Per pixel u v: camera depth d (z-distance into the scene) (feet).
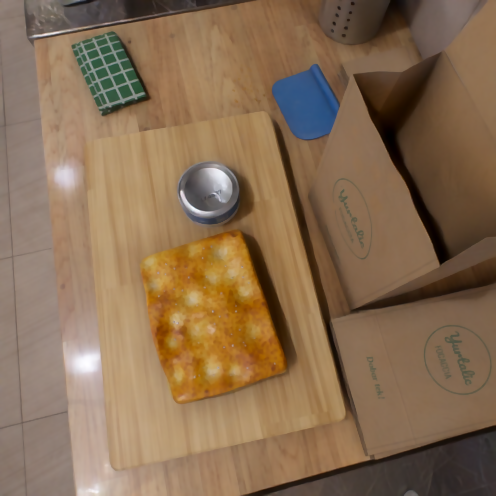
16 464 4.104
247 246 1.656
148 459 1.516
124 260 1.759
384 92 1.234
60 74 2.207
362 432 1.564
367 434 1.561
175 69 2.222
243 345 1.517
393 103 1.335
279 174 1.896
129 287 1.722
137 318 1.681
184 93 2.173
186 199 1.718
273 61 2.244
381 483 1.596
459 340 1.676
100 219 1.819
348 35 2.218
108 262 1.756
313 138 2.077
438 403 1.595
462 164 1.227
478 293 1.739
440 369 1.640
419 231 1.021
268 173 1.897
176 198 1.853
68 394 1.692
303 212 1.959
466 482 1.599
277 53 2.261
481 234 1.217
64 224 1.932
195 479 1.596
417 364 1.643
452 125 1.213
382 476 1.604
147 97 2.163
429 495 1.584
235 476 1.601
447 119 1.228
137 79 2.134
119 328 1.667
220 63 2.237
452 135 1.225
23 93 5.526
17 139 5.294
